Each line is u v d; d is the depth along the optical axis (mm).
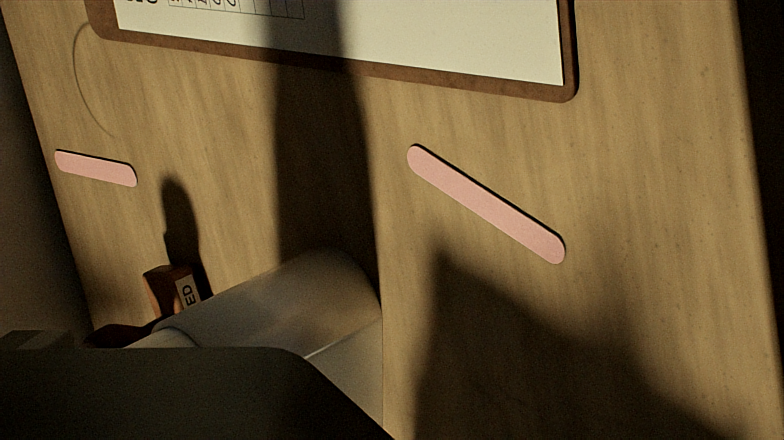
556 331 518
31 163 793
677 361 478
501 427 563
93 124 724
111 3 662
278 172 615
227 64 614
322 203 599
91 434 81
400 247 570
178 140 668
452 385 577
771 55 427
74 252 795
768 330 445
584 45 458
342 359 586
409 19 510
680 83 435
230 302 561
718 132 431
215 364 93
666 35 432
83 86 717
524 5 466
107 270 773
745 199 432
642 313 482
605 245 484
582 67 462
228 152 639
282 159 609
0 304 787
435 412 593
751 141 425
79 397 87
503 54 481
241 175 638
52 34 722
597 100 462
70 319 820
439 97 519
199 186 669
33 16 730
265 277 580
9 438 80
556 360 524
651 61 440
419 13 505
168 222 703
